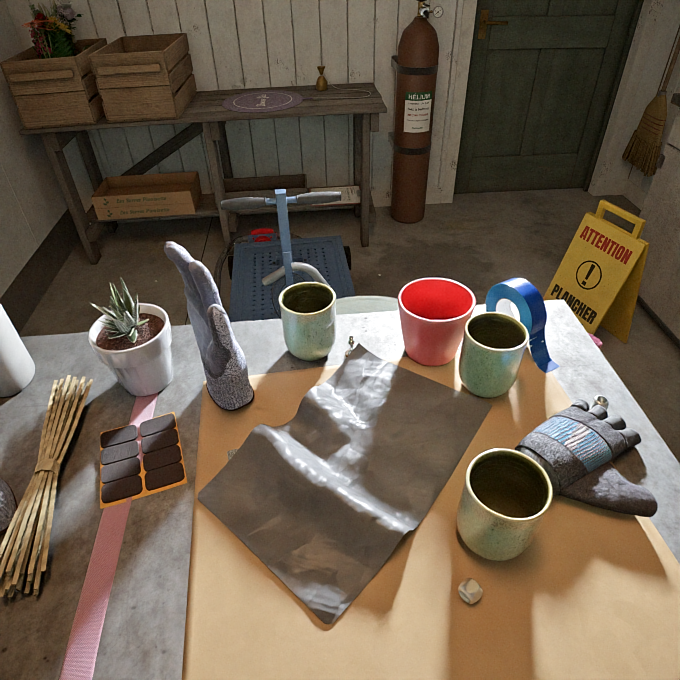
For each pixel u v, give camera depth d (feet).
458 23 8.215
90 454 2.027
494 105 9.485
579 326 2.583
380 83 8.746
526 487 1.640
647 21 8.353
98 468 1.974
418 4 7.537
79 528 1.774
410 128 8.485
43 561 1.606
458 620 1.511
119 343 2.103
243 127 9.048
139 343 2.108
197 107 7.740
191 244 9.276
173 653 1.458
